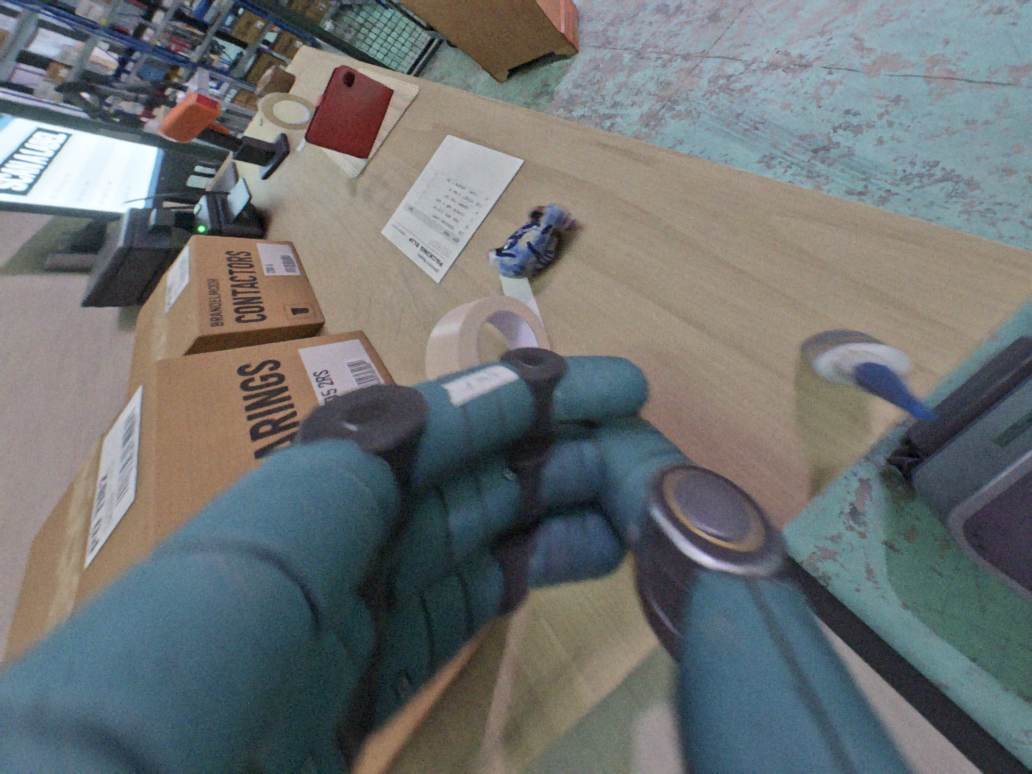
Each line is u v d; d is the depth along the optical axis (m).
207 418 0.218
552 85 1.588
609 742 0.352
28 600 0.216
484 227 0.322
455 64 2.142
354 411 0.077
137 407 0.221
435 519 0.082
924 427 0.630
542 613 0.194
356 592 0.065
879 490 0.676
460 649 0.085
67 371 0.454
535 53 1.576
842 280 0.171
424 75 2.322
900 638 0.609
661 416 0.194
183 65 3.380
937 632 0.591
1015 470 0.450
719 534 0.079
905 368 0.120
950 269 0.152
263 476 0.058
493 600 0.093
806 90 0.989
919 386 0.146
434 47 2.212
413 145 0.442
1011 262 0.144
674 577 0.078
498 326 0.246
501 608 0.096
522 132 0.336
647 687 0.408
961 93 0.804
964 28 0.840
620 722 0.369
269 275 0.445
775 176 0.959
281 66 3.919
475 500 0.090
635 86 1.326
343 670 0.057
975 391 0.593
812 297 0.175
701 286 0.205
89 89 1.744
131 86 2.110
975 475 0.479
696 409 0.186
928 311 0.152
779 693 0.053
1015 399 0.523
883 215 0.170
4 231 0.621
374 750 0.129
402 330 0.337
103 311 0.558
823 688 0.054
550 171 0.300
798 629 0.062
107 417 0.426
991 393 0.573
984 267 0.147
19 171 0.584
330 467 0.060
